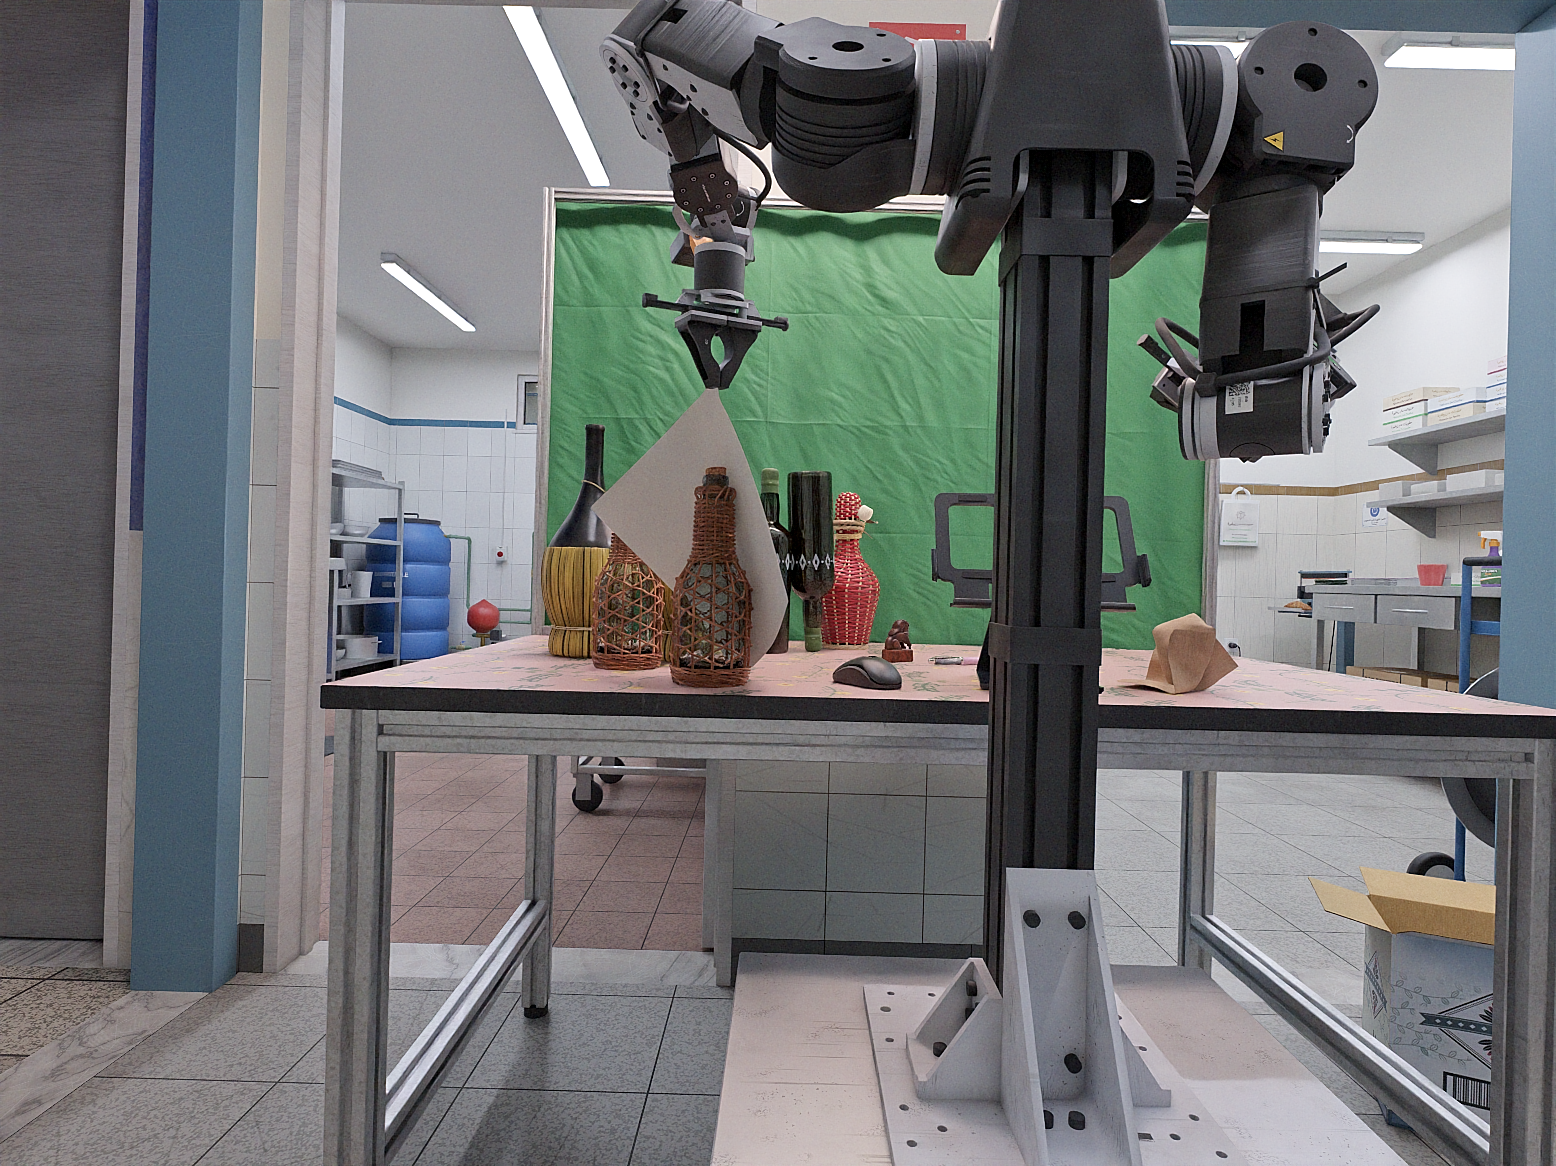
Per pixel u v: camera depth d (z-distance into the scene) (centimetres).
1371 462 473.0
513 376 682.3
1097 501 55.5
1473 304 405.1
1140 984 74.5
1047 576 55.6
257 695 166.5
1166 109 52.5
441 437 682.5
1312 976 177.0
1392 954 128.1
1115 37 52.6
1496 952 89.3
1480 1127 94.0
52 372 177.6
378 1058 86.6
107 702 177.4
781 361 160.1
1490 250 396.1
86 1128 119.4
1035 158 55.6
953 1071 55.6
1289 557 504.7
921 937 165.8
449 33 281.9
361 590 580.2
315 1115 123.5
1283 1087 59.6
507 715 84.0
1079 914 54.1
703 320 87.1
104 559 177.5
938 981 74.0
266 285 166.6
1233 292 53.4
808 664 115.4
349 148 361.0
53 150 177.7
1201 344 54.4
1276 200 53.7
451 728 85.0
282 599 166.5
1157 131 52.5
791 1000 70.0
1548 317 171.3
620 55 66.2
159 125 158.3
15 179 177.7
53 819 177.4
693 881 222.5
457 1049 108.8
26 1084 129.0
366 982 83.8
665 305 86.7
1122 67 52.6
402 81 310.3
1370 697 95.2
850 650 140.4
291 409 166.5
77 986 159.1
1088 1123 52.1
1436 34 266.0
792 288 160.4
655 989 163.9
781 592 83.6
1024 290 55.6
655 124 72.7
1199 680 94.3
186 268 158.3
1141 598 159.5
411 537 619.7
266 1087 129.9
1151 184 57.5
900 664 118.8
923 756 84.6
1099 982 52.5
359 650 568.3
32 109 177.7
